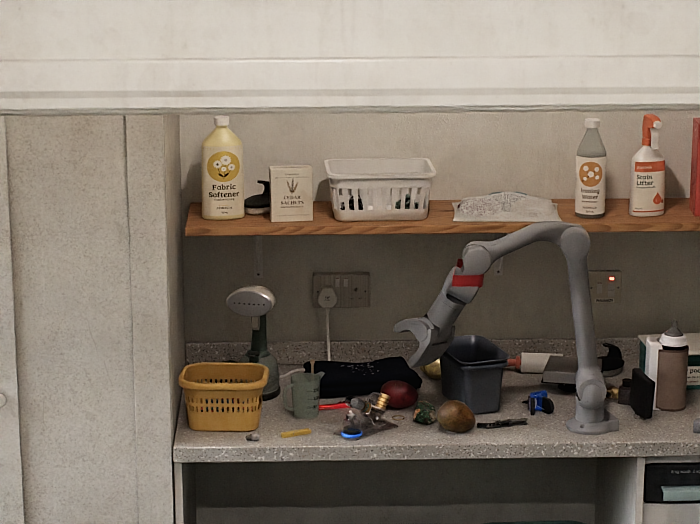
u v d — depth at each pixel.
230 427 4.535
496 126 4.906
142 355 4.404
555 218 4.746
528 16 2.405
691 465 4.545
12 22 2.387
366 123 4.894
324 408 4.682
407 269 4.994
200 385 4.490
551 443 4.468
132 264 4.349
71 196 4.313
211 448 4.445
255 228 4.676
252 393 4.508
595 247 4.995
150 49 2.401
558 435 4.514
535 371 4.944
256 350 4.769
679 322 5.053
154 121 4.268
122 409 4.443
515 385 4.865
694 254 5.007
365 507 5.157
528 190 4.951
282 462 5.118
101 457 4.471
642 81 2.413
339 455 4.458
